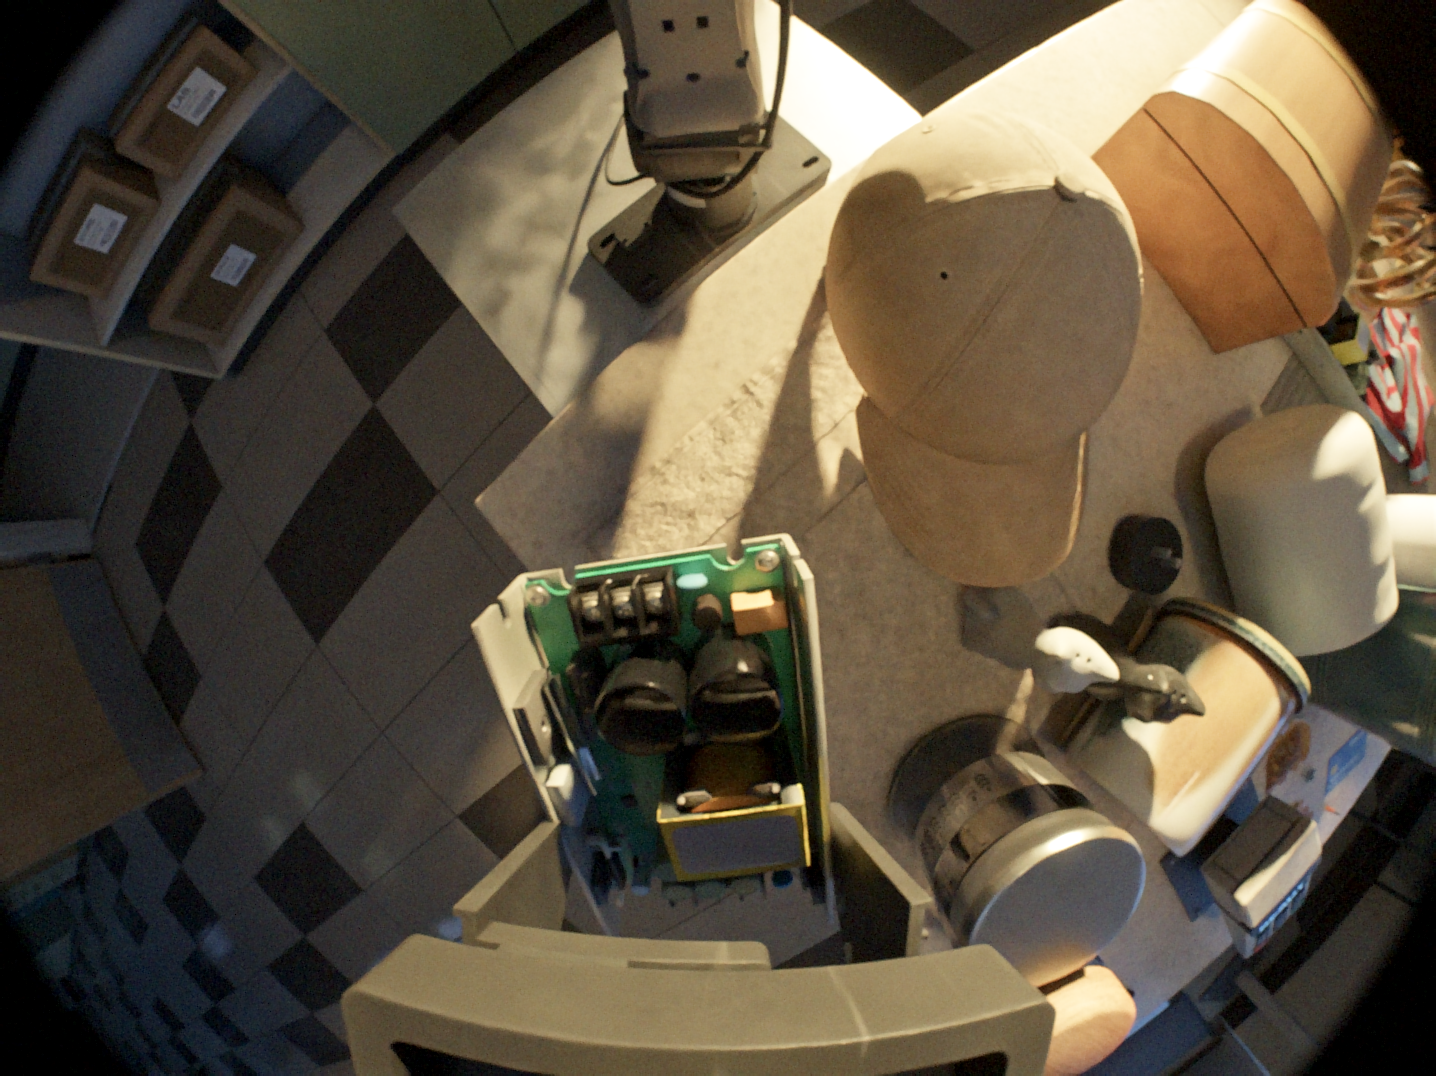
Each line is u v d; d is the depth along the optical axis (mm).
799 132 313
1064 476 263
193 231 728
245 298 951
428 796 1153
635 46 138
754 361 295
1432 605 155
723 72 153
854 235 219
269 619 1154
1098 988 166
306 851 1221
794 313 291
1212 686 197
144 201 562
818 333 288
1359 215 135
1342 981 701
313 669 1152
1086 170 156
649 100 167
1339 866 970
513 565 1083
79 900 1590
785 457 296
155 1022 1675
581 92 329
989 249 173
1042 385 193
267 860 1249
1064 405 198
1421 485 244
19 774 612
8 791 556
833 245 246
